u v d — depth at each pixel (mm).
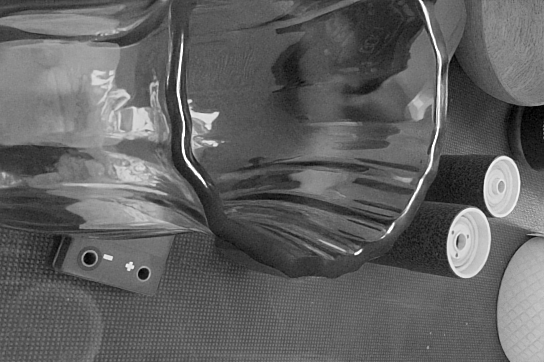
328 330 407
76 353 306
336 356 413
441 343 480
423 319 465
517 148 503
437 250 355
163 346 334
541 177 548
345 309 415
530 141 492
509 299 511
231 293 358
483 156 424
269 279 374
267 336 376
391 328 444
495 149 504
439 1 331
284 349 385
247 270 364
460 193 422
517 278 512
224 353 358
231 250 334
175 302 336
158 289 330
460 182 421
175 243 334
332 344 410
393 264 393
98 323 311
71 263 281
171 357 337
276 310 379
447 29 336
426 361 470
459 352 494
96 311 310
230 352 361
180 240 335
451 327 486
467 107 479
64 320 301
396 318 447
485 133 495
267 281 373
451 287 483
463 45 413
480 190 411
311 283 395
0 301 283
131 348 323
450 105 466
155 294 329
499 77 408
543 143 485
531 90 460
